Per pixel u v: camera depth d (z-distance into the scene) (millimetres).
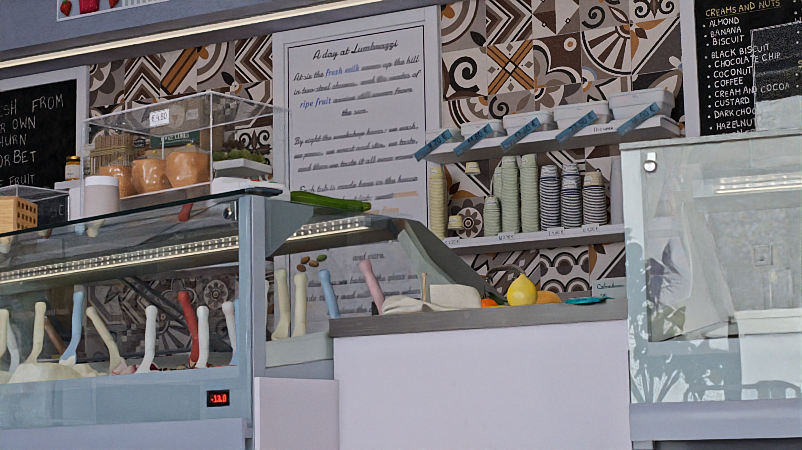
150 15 7302
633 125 6313
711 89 6422
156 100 7794
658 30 6574
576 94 6716
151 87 7819
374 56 7210
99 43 7604
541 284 6685
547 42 6812
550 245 6613
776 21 6327
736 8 6414
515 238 6506
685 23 6493
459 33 7024
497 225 6593
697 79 6443
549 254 6684
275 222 3315
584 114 6478
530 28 6859
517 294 3359
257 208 3251
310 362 3317
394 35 7173
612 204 6353
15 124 8205
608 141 6551
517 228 6552
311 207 3401
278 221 3322
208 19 7250
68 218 4129
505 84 6884
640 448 2781
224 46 7636
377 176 7123
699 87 6447
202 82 7672
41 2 7634
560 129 6537
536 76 6817
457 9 7044
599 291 6065
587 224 6358
